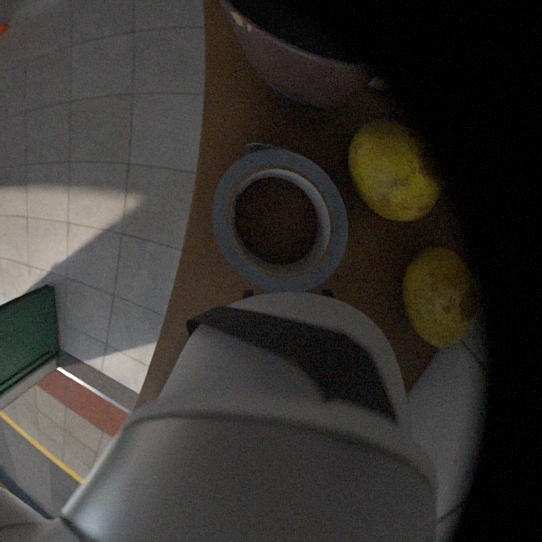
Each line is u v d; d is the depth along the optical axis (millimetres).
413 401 70
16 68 746
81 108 756
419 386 64
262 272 143
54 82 722
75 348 1672
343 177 73
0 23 540
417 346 63
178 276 238
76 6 355
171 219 838
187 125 566
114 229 1039
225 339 51
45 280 1536
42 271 1512
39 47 603
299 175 85
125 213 958
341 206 73
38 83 762
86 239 1173
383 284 82
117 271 1154
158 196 818
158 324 1144
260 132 104
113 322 1337
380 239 70
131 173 830
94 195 1003
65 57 599
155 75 490
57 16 428
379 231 68
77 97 727
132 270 1094
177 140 628
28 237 1435
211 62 84
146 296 1114
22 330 1457
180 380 56
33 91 808
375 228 70
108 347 1458
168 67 439
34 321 1505
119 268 1136
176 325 270
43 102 827
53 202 1173
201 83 420
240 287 195
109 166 870
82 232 1165
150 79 513
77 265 1303
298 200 115
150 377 336
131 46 437
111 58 517
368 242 81
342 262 109
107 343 1447
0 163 1236
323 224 99
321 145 72
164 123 613
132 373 1424
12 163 1183
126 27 373
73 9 373
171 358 296
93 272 1256
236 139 122
